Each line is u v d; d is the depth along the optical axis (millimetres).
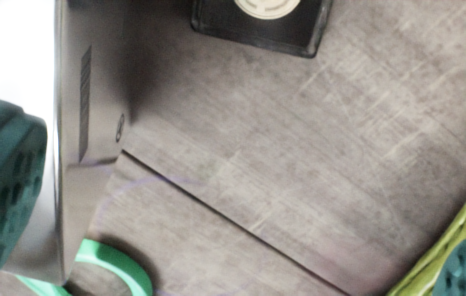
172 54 244
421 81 238
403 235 289
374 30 228
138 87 255
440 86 239
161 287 332
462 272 80
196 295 333
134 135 271
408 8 221
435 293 86
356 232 291
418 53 231
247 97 252
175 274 324
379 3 221
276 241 300
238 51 240
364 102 247
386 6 221
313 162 269
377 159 264
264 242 304
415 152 259
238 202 288
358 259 302
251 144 266
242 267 314
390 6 221
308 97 249
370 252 298
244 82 248
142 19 236
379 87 242
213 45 240
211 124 262
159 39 241
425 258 267
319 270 310
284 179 276
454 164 261
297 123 257
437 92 240
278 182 278
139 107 261
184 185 285
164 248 312
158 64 248
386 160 263
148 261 320
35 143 73
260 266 312
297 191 279
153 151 275
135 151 276
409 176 267
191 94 254
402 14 222
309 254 303
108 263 305
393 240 292
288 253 305
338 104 249
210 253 311
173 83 252
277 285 320
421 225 284
